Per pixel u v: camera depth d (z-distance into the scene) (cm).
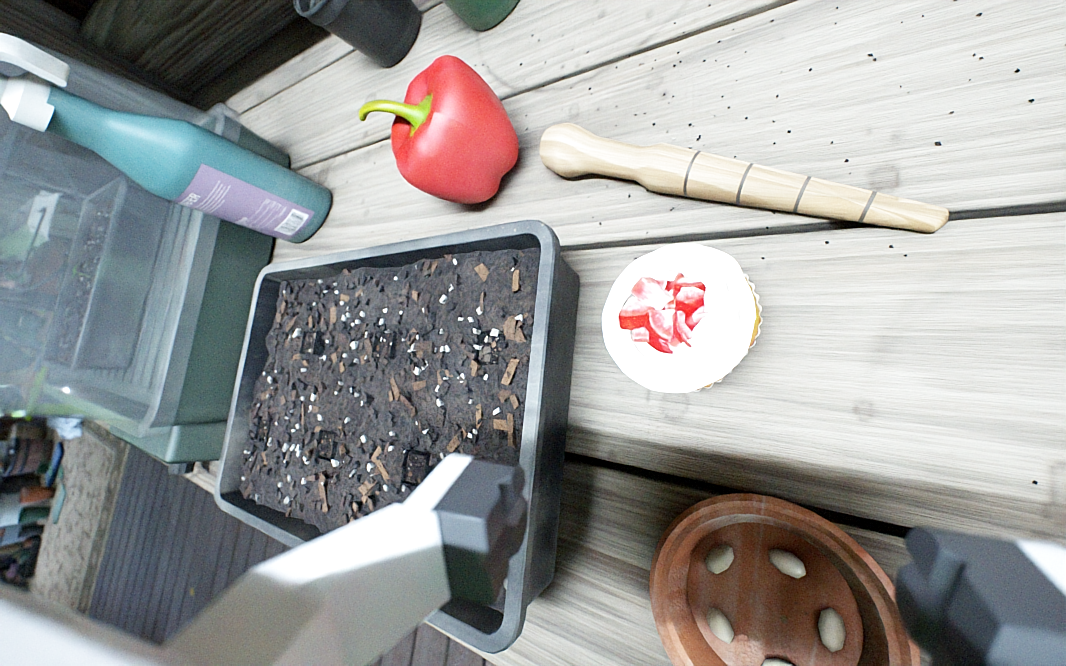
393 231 35.1
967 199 15.9
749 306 15.9
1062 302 14.1
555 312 20.8
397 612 6.2
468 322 22.0
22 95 26.0
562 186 26.4
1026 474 13.9
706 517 17.2
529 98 29.3
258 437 32.1
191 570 221.4
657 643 18.9
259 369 34.4
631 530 20.4
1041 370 14.1
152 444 41.5
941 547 5.3
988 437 14.5
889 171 17.4
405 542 6.0
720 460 18.9
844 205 17.0
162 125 30.6
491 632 17.5
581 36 27.7
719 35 22.5
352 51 45.1
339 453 26.7
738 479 18.4
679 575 18.0
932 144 16.8
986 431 14.6
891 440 15.9
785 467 17.5
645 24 25.2
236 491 32.8
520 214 27.8
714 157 19.6
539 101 28.7
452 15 36.0
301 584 5.1
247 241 43.5
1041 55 15.5
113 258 53.2
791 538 16.5
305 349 30.8
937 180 16.5
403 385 24.7
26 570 371.8
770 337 18.7
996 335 14.8
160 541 248.1
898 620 13.6
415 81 26.1
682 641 17.0
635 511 20.4
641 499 20.4
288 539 26.1
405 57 38.8
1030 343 14.4
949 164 16.4
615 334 18.1
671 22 24.2
